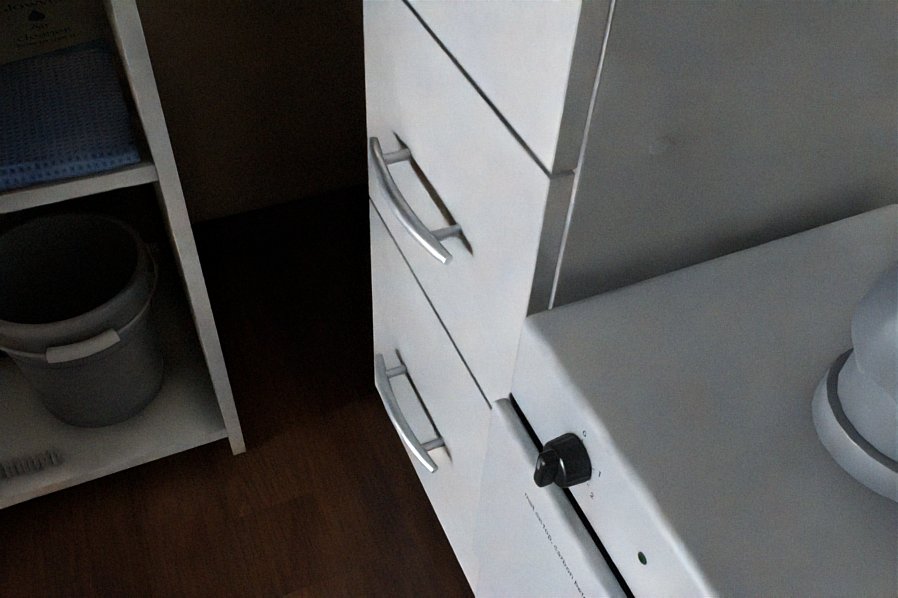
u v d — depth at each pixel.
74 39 0.800
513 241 0.494
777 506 0.393
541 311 0.511
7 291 0.898
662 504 0.390
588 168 0.432
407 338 0.793
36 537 0.910
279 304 1.171
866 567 0.373
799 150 0.502
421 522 0.946
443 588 0.893
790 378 0.448
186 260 0.754
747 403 0.435
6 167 0.632
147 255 0.881
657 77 0.406
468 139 0.516
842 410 0.410
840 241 0.530
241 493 0.960
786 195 0.532
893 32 0.459
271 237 1.255
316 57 1.087
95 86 0.716
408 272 0.726
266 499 0.957
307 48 1.073
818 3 0.417
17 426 0.943
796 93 0.461
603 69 0.387
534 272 0.480
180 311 1.078
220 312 1.155
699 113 0.438
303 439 1.016
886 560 0.376
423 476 0.891
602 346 0.458
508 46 0.431
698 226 0.514
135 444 0.934
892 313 0.363
